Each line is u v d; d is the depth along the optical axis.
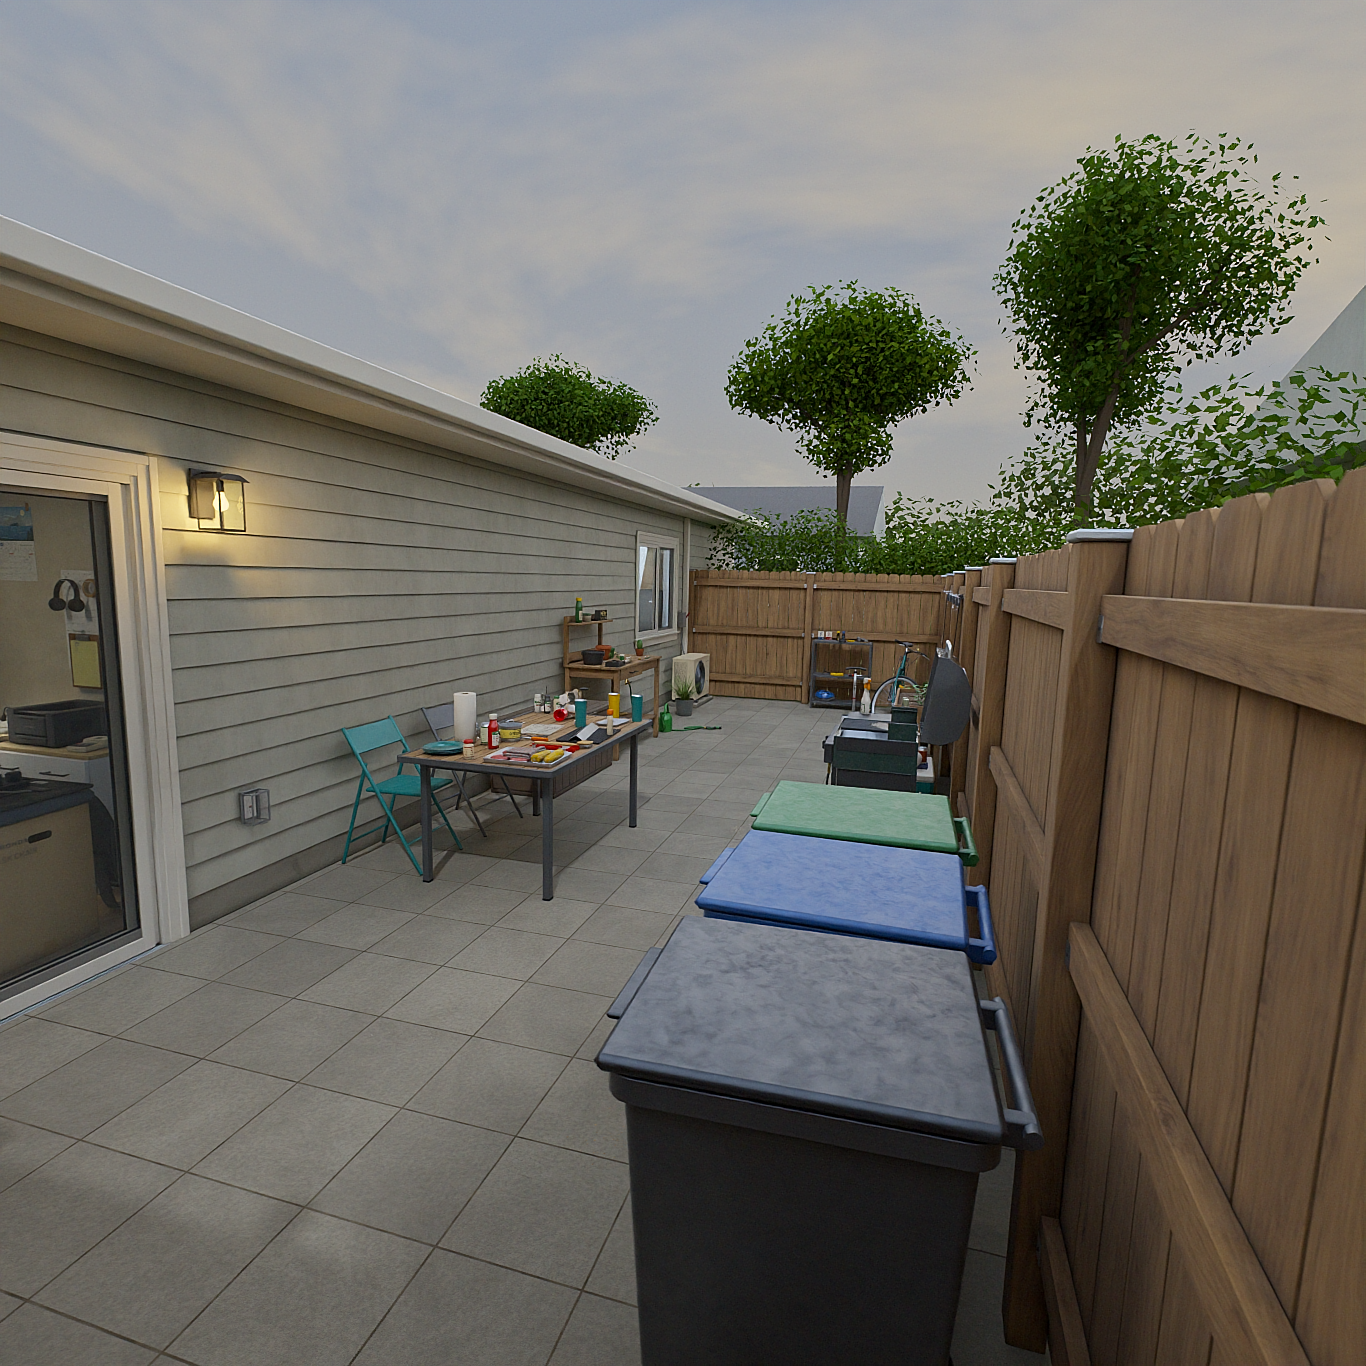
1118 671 1.459
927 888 1.743
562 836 4.923
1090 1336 1.354
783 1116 1.051
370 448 4.452
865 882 1.768
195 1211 1.997
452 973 3.211
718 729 8.535
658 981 1.312
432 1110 2.393
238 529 3.415
